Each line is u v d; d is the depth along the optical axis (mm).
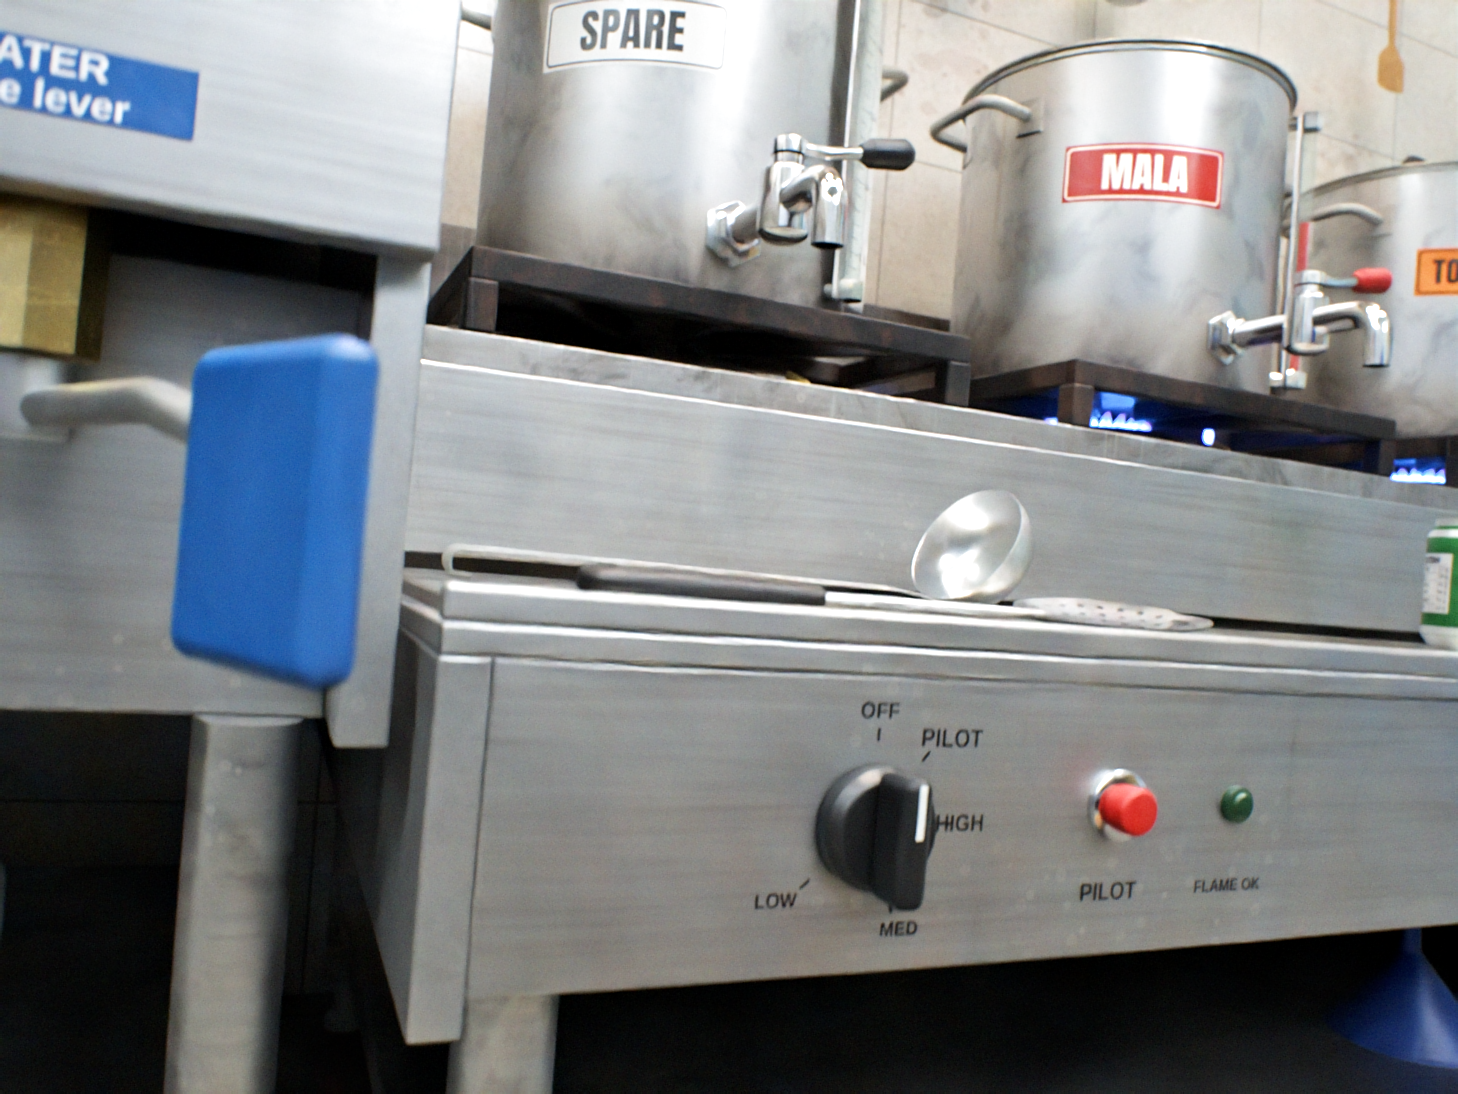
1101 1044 804
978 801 485
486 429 746
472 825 401
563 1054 718
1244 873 546
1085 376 937
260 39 381
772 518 827
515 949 408
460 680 399
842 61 916
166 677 452
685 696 431
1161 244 1030
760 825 445
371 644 420
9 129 353
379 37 396
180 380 451
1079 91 1057
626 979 425
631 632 422
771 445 826
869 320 857
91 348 403
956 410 889
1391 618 1086
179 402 312
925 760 474
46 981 751
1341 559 1057
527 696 408
